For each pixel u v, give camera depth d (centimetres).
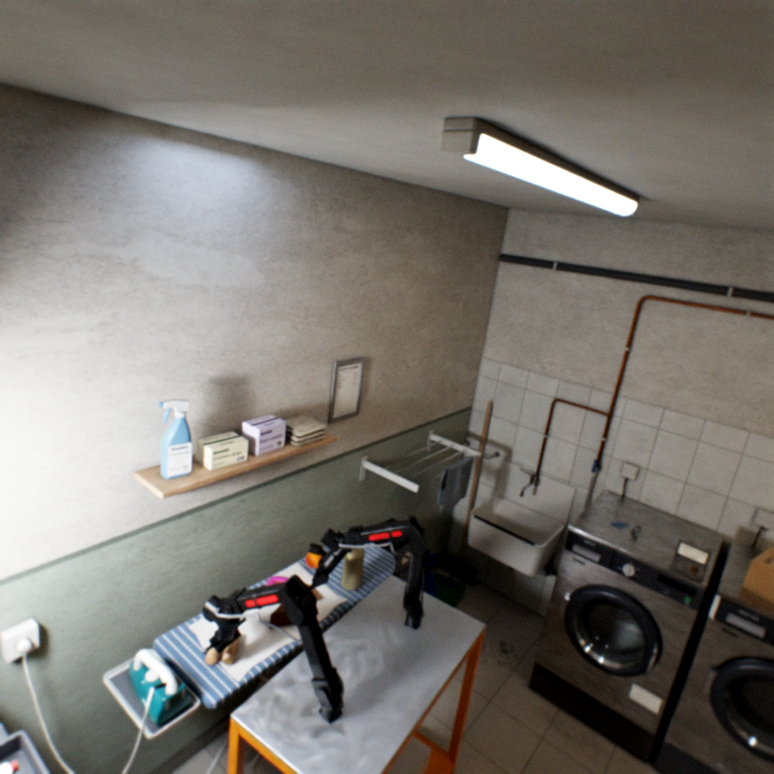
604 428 312.8
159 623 203.1
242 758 164.9
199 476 179.0
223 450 185.5
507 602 366.4
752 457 268.8
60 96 131.2
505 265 337.6
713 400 276.5
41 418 149.8
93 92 120.1
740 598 225.3
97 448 165.0
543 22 51.9
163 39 73.3
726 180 129.3
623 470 306.5
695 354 278.6
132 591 189.5
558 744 266.4
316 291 220.5
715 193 153.8
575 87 71.2
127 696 166.9
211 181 170.5
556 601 277.2
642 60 58.5
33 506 154.6
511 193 235.1
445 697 284.9
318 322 226.4
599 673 268.0
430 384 314.3
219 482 207.5
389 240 248.5
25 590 159.4
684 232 273.8
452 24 55.3
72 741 186.9
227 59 79.2
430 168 181.7
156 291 166.1
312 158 197.5
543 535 343.9
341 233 222.7
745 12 44.8
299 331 219.1
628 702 261.0
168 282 168.4
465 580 382.1
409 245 261.6
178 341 176.9
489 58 64.2
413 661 188.3
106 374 160.9
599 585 262.2
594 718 275.5
